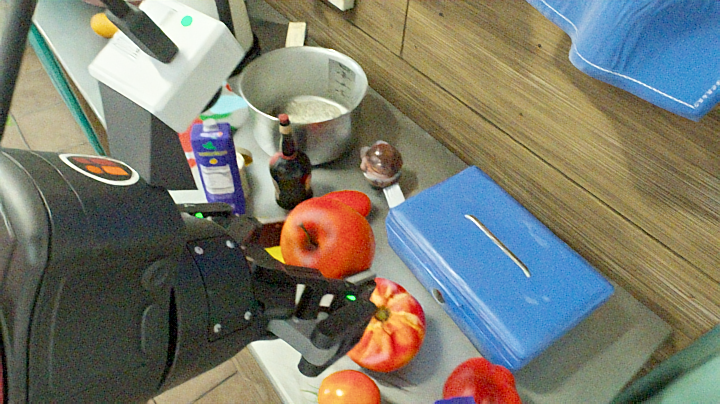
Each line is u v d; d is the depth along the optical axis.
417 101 0.841
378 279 0.577
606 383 0.569
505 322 0.523
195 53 0.145
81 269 0.131
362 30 0.883
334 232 0.306
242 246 0.270
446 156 0.811
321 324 0.227
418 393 0.548
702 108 0.401
